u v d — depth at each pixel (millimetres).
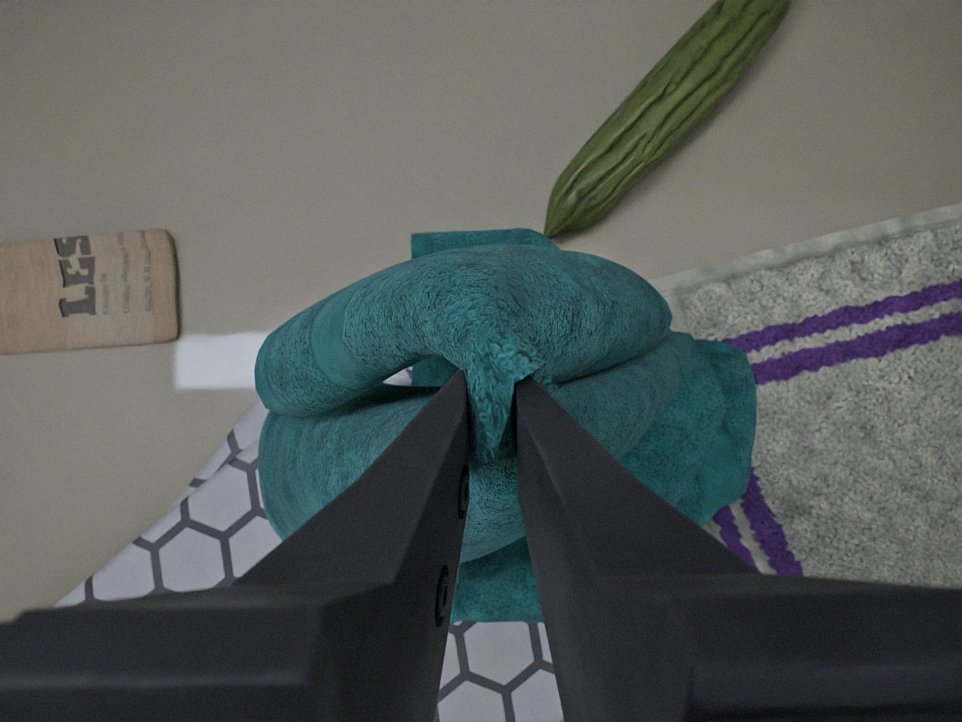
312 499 223
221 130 401
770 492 358
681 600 52
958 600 51
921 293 375
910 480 358
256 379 211
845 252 378
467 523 150
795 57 391
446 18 400
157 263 391
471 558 223
